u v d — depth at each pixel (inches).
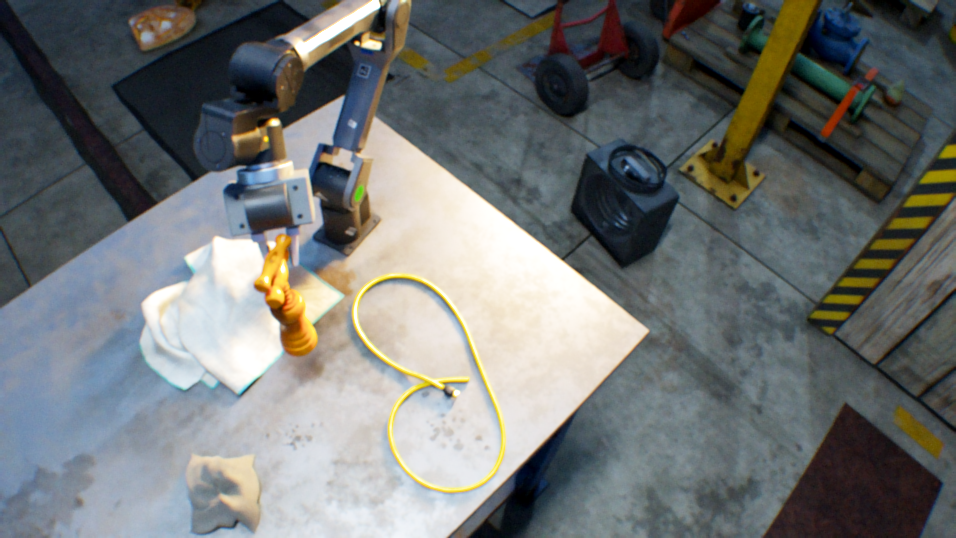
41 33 111.43
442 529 32.98
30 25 113.12
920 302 68.47
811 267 89.81
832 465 71.26
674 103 109.52
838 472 70.73
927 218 62.42
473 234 45.05
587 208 89.00
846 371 79.54
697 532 66.01
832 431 74.02
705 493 68.78
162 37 108.11
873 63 126.71
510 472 35.19
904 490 69.44
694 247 90.19
